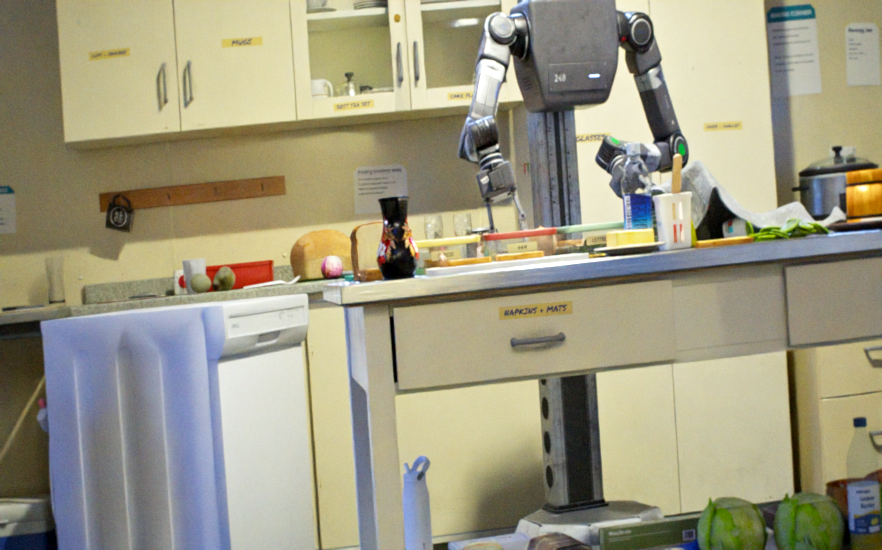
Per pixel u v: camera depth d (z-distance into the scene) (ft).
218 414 14.578
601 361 11.267
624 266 11.175
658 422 18.122
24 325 17.282
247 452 15.043
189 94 18.002
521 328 11.192
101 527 15.057
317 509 17.838
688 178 12.669
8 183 18.828
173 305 17.422
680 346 11.407
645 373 18.098
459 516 17.970
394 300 11.010
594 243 12.300
